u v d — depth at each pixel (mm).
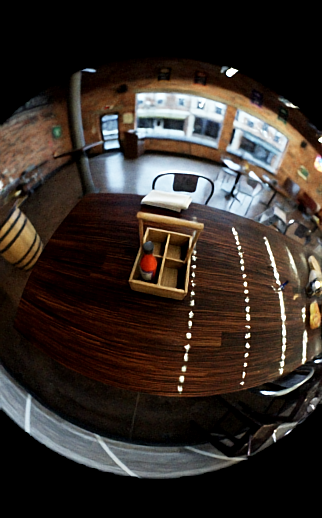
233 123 2296
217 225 594
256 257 514
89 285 409
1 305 990
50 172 3375
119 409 711
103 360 297
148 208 621
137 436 514
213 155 3874
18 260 1067
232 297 415
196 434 523
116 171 2937
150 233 469
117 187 2411
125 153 3449
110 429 533
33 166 2160
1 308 967
